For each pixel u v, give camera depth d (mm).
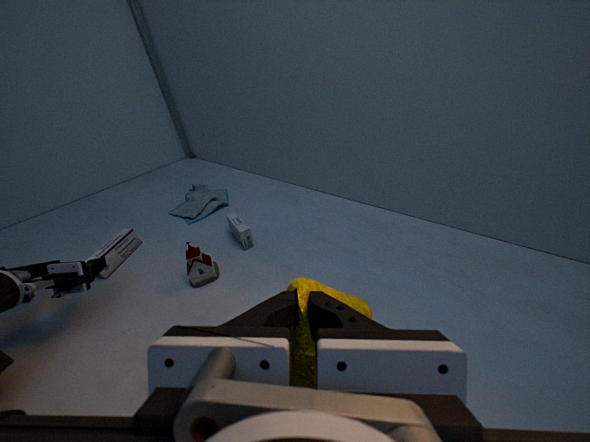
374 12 371
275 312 101
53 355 297
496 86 352
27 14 456
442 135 427
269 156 688
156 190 670
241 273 411
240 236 435
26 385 271
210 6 502
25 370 283
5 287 244
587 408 256
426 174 485
